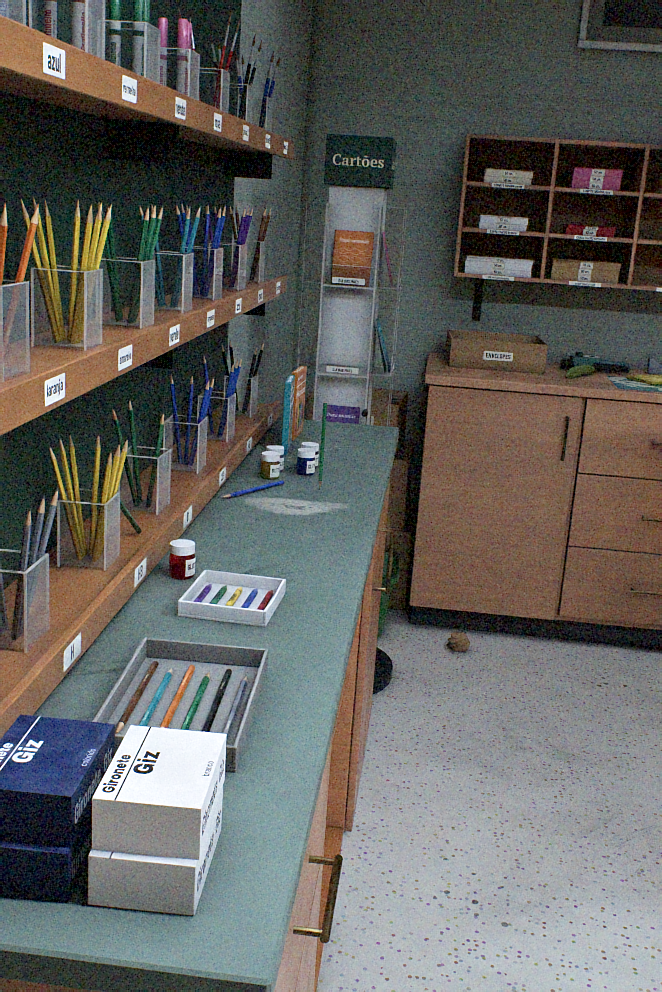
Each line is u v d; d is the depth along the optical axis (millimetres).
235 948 798
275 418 2659
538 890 2330
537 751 2934
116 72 1194
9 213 1285
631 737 3050
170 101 1427
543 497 3535
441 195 3883
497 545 3594
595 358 3829
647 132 3753
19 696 1071
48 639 1232
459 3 3714
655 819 2639
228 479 2111
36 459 1447
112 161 1654
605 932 2208
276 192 3351
